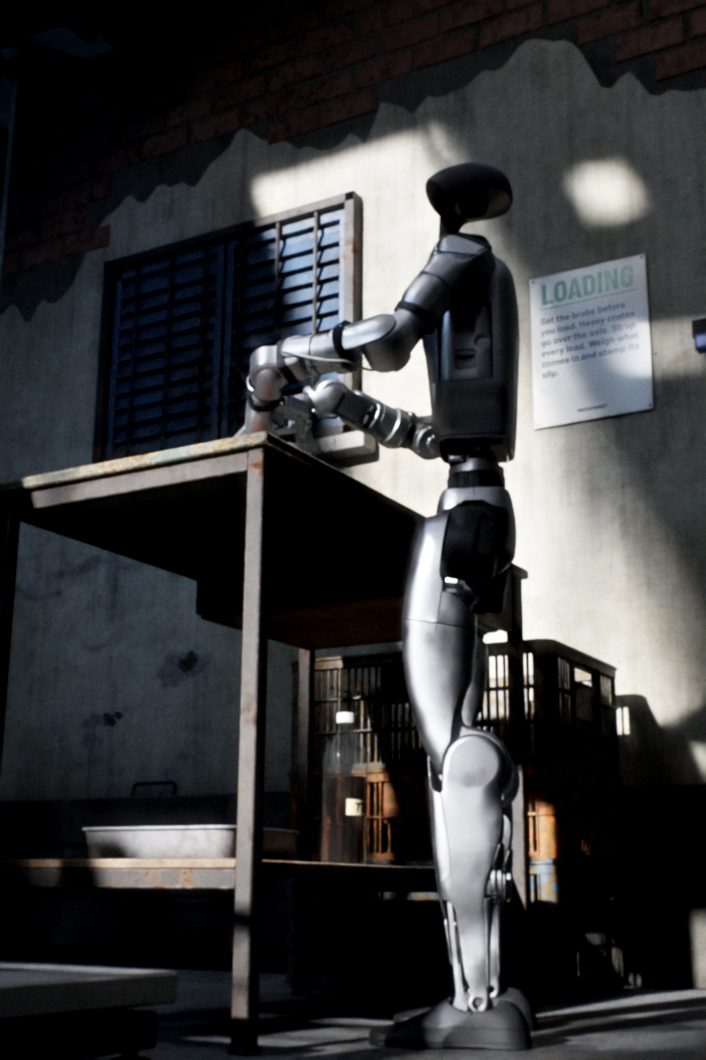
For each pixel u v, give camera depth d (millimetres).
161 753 3636
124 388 4009
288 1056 1567
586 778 2658
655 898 2867
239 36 4130
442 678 1785
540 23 3561
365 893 3012
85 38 4149
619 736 2992
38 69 4597
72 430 4104
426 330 1882
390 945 2590
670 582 3016
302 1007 2239
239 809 1656
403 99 3743
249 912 1614
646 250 3244
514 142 3517
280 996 2472
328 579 2193
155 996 1426
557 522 3194
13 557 1983
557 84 3491
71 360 4179
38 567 4040
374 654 2761
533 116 3506
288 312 3762
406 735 3132
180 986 2704
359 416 2179
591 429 3206
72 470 1928
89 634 3871
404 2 3822
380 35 3842
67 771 3792
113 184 4270
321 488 1897
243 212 3954
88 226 4283
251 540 1745
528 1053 1622
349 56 3880
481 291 1979
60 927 3540
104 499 1917
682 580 3003
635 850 2913
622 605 3061
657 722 2955
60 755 3819
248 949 1603
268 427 2000
